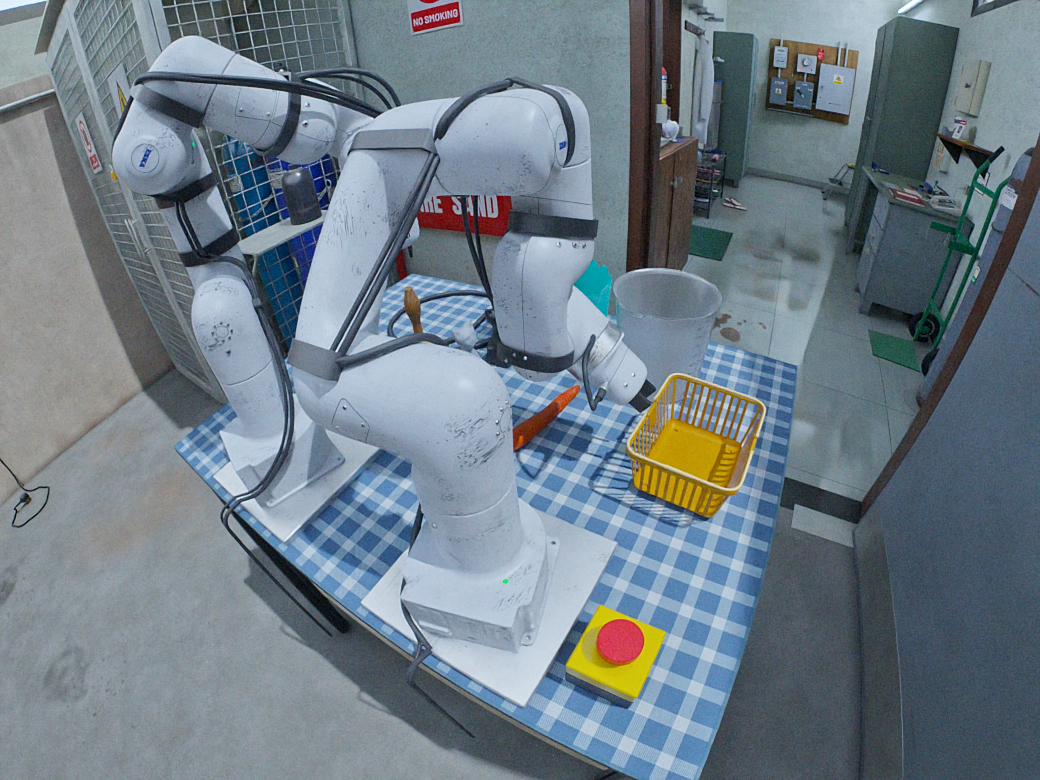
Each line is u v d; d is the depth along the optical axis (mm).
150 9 641
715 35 3653
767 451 575
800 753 793
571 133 316
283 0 1163
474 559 359
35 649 991
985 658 495
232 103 319
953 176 1939
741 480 444
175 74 271
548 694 368
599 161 1068
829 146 4416
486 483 303
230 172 1449
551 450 614
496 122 270
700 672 366
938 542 761
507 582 375
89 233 1728
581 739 331
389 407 273
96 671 979
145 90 270
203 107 310
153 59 713
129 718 884
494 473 304
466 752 909
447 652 394
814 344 2119
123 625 1126
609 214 1148
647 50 837
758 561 450
